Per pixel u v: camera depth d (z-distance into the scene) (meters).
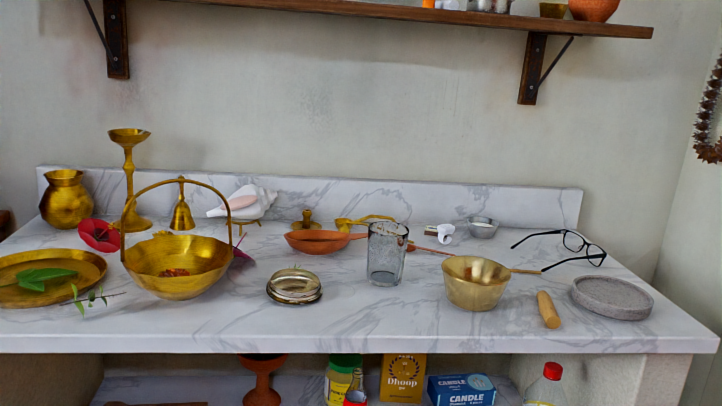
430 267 1.050
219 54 1.137
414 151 1.251
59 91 1.124
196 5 1.103
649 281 1.436
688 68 1.265
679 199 1.347
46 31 1.086
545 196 1.291
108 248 0.998
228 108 1.173
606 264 1.133
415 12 0.961
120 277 0.914
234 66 1.148
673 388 0.934
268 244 1.097
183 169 1.204
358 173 1.252
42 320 0.772
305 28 1.141
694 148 1.231
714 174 1.239
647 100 1.278
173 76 1.140
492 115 1.246
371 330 0.814
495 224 1.240
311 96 1.186
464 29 1.179
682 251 1.330
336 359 1.260
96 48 1.106
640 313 0.896
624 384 0.958
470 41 1.188
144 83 1.138
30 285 0.849
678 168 1.343
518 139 1.271
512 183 1.304
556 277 1.051
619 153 1.312
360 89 1.193
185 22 1.110
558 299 0.961
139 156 1.183
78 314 0.794
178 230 1.127
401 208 1.258
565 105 1.258
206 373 1.352
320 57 1.162
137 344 0.759
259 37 1.136
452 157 1.266
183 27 1.113
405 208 1.259
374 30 1.158
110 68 1.103
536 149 1.284
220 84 1.156
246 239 1.113
